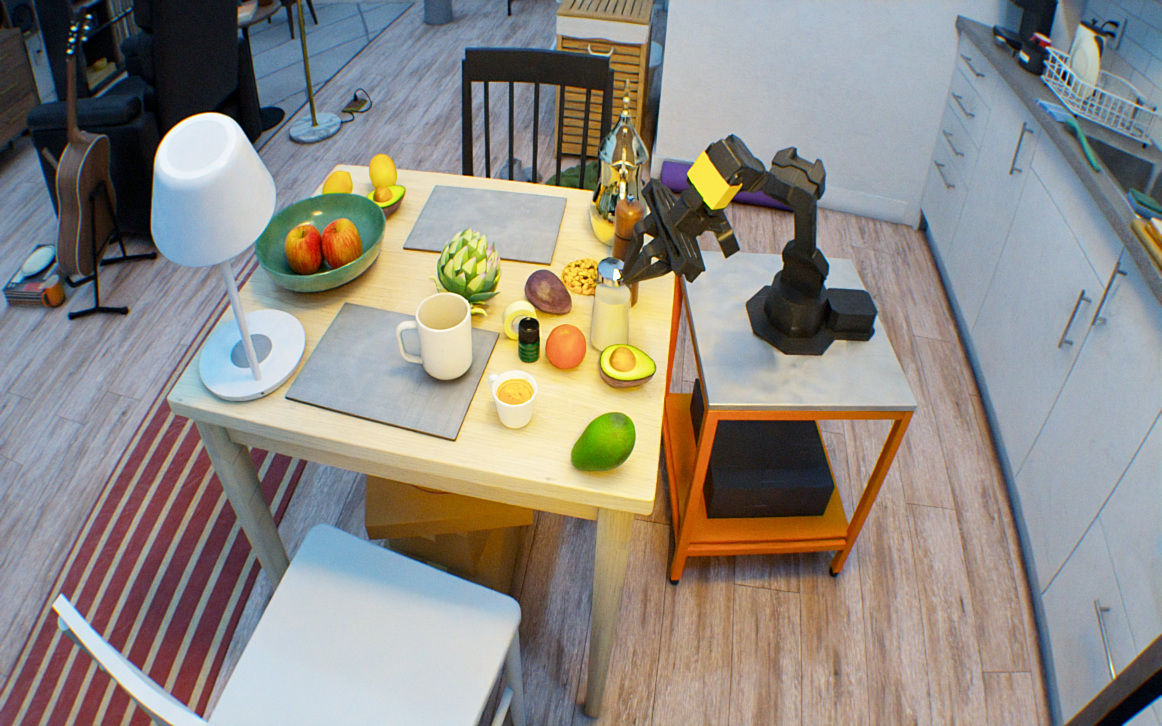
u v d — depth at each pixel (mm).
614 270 1019
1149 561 1043
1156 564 1017
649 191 961
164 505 1737
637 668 1519
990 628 1552
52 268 2381
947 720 1391
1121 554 1150
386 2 4862
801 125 2744
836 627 1585
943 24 2328
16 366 2086
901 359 2267
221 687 1409
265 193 891
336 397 1006
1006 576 1660
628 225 1081
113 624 1465
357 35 4309
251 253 2569
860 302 1440
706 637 1573
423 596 1117
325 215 1286
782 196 1039
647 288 1218
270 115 3396
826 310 1451
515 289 1204
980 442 2007
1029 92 1738
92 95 3913
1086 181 1393
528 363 1079
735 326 1453
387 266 1241
